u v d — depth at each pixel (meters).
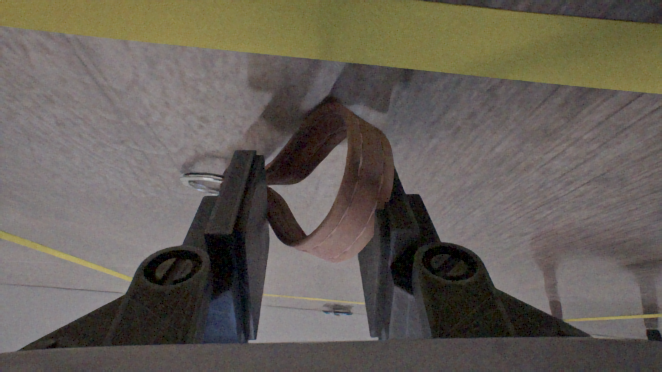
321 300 0.613
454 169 0.136
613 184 0.137
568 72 0.085
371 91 0.098
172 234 0.264
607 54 0.080
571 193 0.147
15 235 0.310
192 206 0.201
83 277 0.572
